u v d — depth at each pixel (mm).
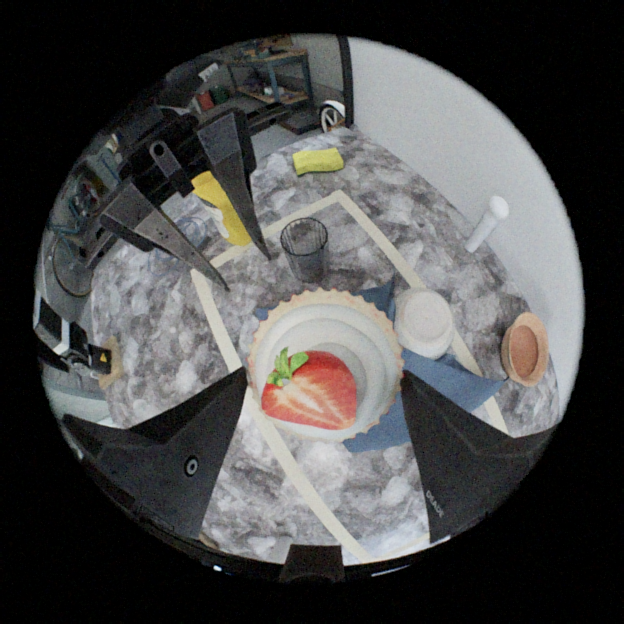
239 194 102
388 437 294
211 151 94
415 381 86
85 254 101
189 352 389
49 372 1333
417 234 414
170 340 400
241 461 320
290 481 304
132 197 85
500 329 337
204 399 73
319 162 469
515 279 355
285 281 411
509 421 279
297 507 286
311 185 481
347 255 414
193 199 517
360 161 496
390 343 94
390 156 496
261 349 90
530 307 336
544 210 199
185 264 451
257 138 1822
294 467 311
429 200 440
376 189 460
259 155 1709
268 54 1102
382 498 277
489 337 337
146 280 454
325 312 91
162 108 99
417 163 447
